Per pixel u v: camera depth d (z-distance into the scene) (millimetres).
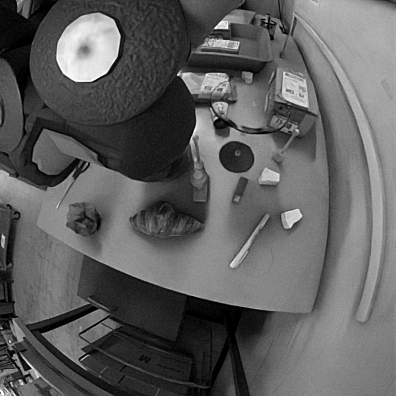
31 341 179
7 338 605
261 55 439
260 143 369
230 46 405
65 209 388
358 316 126
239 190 336
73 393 108
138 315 475
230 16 532
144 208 360
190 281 309
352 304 163
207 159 373
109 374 433
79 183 403
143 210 326
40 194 1329
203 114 410
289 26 569
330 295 237
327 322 205
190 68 476
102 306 458
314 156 345
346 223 256
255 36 490
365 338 84
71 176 414
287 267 291
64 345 886
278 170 347
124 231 351
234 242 319
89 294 509
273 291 282
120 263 333
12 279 1119
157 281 315
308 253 291
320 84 383
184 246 329
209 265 313
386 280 106
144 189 372
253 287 290
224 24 422
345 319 161
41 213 398
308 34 372
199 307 929
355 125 238
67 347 880
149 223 295
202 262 316
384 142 150
